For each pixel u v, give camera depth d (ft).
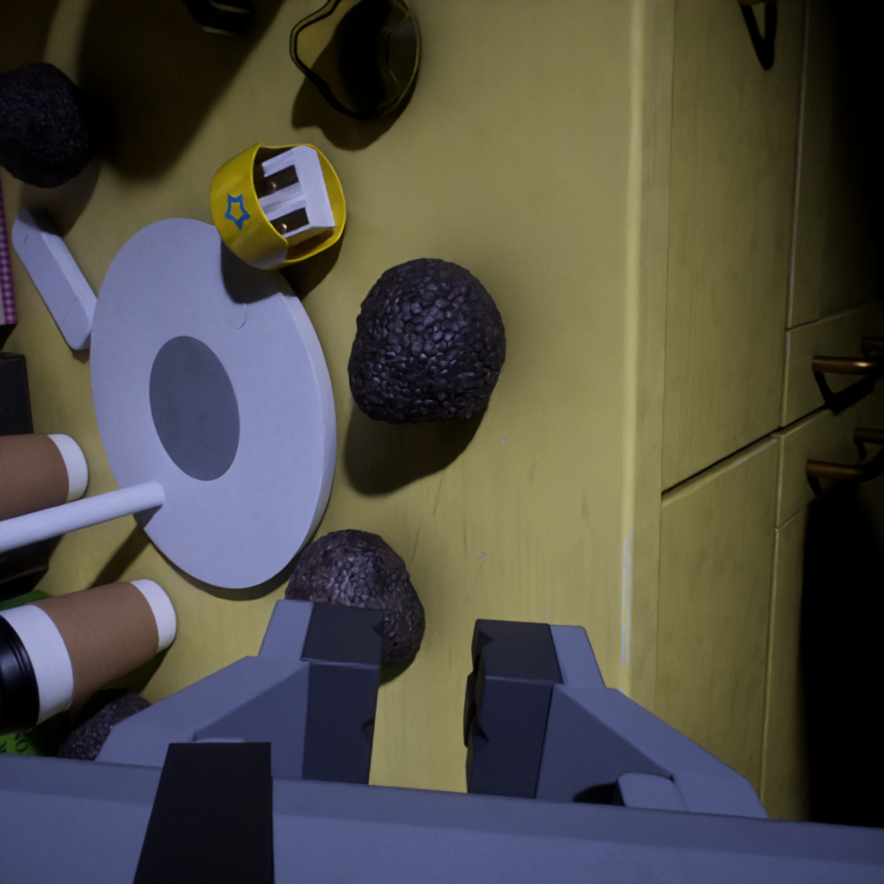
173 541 1.600
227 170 1.180
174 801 0.210
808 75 1.515
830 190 1.765
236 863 0.186
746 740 1.683
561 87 1.017
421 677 1.341
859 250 1.986
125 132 1.547
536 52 1.028
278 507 1.391
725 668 1.541
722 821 0.236
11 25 1.709
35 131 1.453
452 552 1.255
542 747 0.353
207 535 1.529
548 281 1.075
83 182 1.656
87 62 1.578
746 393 1.465
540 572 1.165
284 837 0.211
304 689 0.340
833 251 1.829
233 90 1.357
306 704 0.344
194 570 1.575
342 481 1.369
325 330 1.330
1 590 2.087
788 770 1.933
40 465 1.742
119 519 1.802
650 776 0.287
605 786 0.320
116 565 1.844
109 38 1.525
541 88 1.033
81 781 0.223
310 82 1.256
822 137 1.613
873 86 1.921
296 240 1.258
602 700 0.333
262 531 1.429
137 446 1.614
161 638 1.702
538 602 1.176
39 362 1.886
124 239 1.609
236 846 0.192
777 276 1.519
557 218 1.052
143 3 1.452
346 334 1.304
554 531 1.139
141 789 0.223
